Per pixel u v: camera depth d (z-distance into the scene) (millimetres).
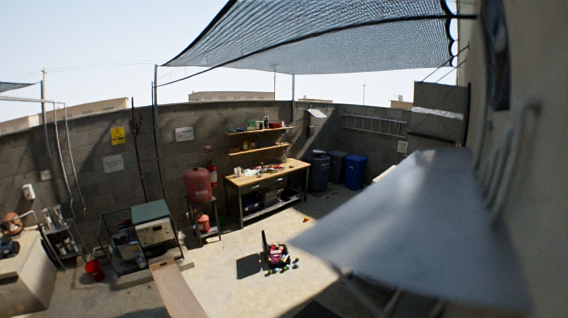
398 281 182
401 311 329
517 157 151
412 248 237
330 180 5487
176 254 2411
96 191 2073
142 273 1899
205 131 3185
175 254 2407
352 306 1768
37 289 726
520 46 141
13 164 965
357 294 250
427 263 192
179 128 2866
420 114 1429
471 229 214
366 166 5182
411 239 260
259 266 2513
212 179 3288
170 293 1240
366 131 5012
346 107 5352
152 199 2758
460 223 245
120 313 1267
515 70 185
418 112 1440
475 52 666
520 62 155
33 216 1228
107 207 2223
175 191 3021
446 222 268
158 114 2589
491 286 97
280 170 3730
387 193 490
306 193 4393
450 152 839
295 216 3836
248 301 1906
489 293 91
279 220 3695
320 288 2107
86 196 1953
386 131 4561
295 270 2446
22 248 790
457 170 528
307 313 1738
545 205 80
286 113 4299
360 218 383
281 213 3944
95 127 1942
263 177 3447
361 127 5108
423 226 285
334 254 278
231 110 3421
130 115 2292
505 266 106
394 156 4494
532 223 98
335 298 1925
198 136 3120
